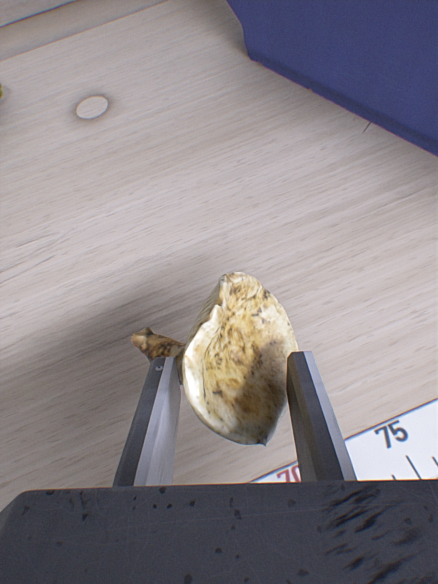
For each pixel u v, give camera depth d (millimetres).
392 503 73
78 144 306
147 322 224
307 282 222
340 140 270
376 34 226
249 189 260
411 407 183
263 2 274
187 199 264
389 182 247
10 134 324
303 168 262
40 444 200
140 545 70
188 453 187
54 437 200
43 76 358
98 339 223
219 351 135
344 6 230
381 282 215
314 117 284
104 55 360
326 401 114
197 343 117
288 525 71
